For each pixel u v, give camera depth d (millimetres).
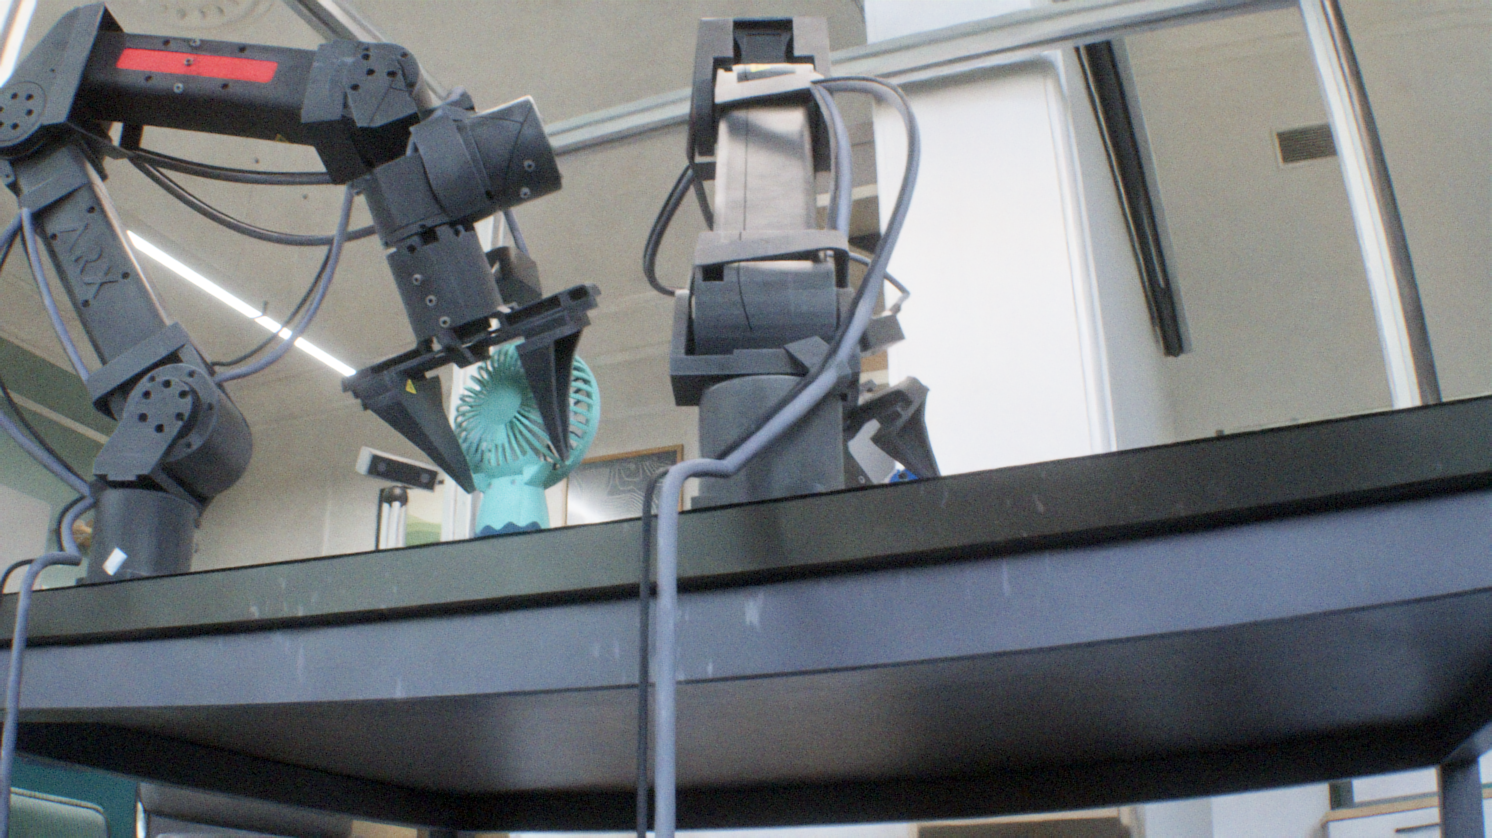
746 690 522
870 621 487
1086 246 1487
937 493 482
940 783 1208
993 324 1440
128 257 745
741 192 669
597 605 535
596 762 1070
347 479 7205
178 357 721
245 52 797
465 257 767
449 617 562
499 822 1377
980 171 1511
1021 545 468
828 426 547
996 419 1402
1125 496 453
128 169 5350
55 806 2691
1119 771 1145
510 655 543
